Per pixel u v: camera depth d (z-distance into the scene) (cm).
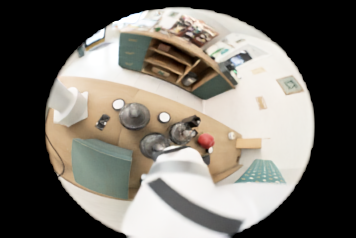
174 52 75.4
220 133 49.6
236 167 58.4
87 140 10.1
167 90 135.5
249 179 11.2
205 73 122.0
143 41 38.9
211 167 41.0
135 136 23.4
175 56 74.1
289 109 24.6
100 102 17.2
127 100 23.0
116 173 9.7
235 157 64.0
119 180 9.6
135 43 39.2
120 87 21.5
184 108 35.8
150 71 109.2
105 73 70.9
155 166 6.7
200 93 152.1
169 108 31.6
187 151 10.8
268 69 38.3
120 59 61.8
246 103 86.0
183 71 112.2
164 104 30.7
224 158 50.3
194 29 110.5
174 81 134.0
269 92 50.0
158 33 33.9
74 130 10.0
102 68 64.3
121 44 32.6
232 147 59.9
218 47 158.7
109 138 18.4
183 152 10.4
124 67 87.6
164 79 124.3
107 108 18.8
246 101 86.2
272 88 43.9
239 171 49.4
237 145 64.6
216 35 114.5
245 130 81.9
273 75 34.6
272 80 39.8
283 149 27.9
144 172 22.4
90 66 43.8
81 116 12.1
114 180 8.9
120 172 10.3
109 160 9.7
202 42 195.0
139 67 89.2
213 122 46.5
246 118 83.8
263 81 55.2
